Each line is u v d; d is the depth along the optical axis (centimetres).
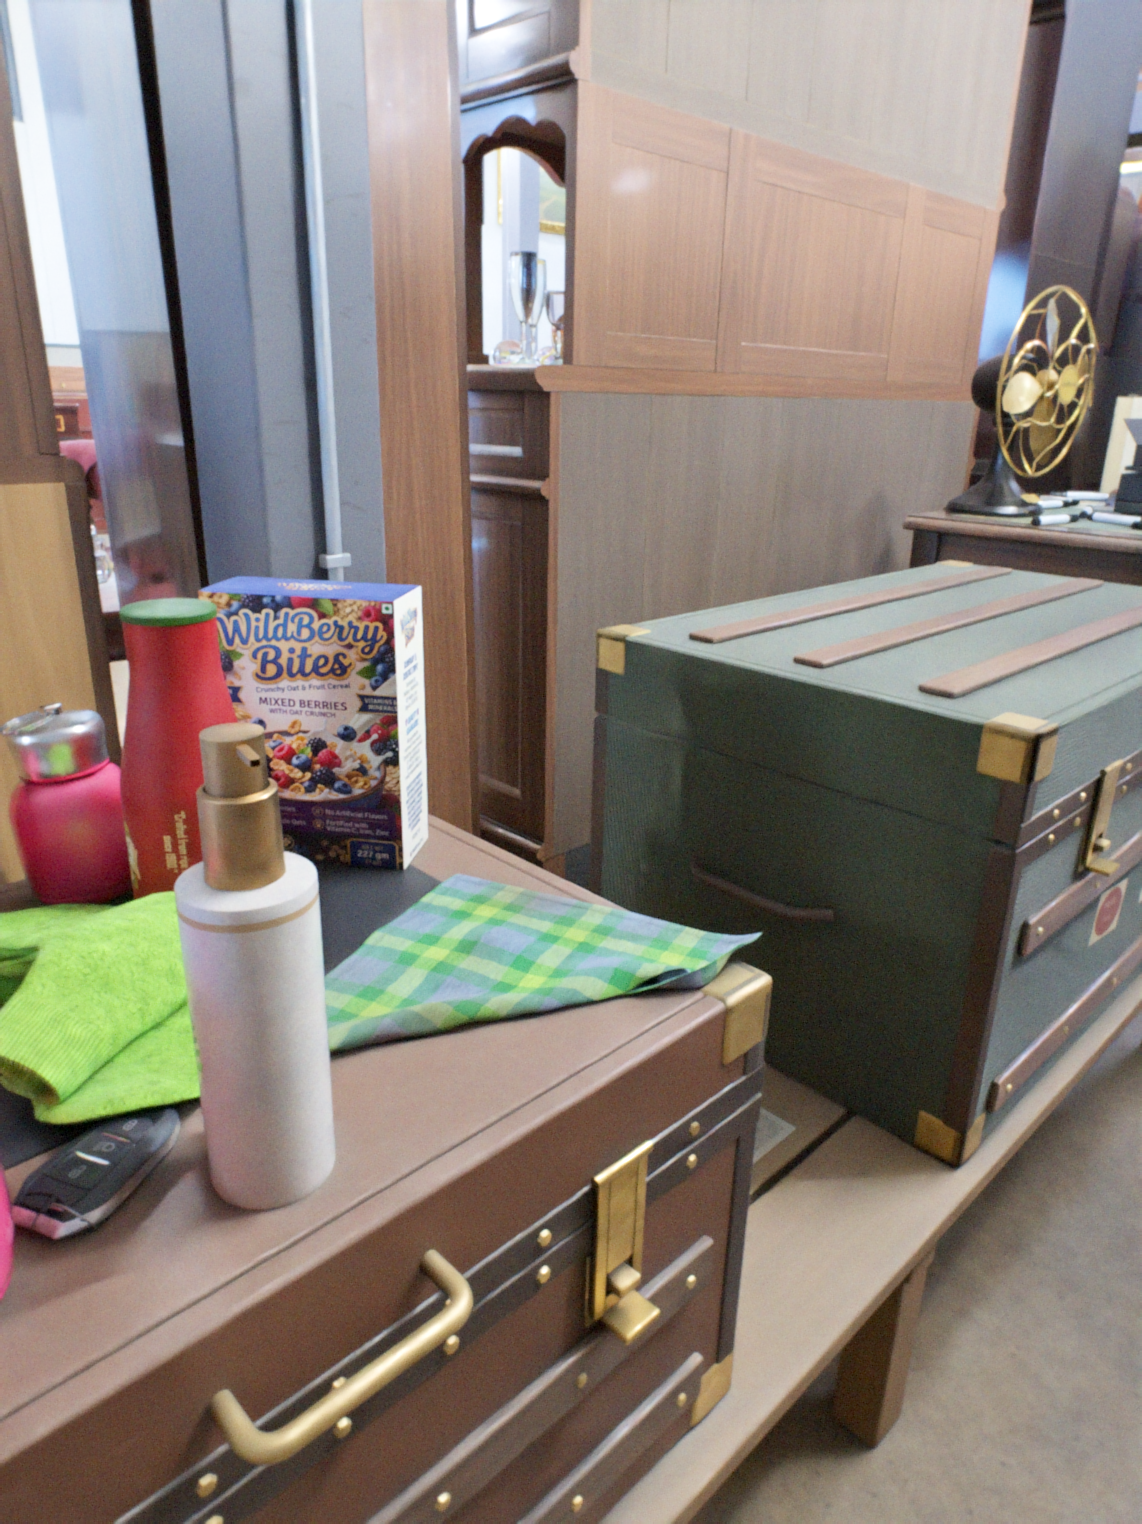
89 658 111.2
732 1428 70.7
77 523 106.7
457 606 150.0
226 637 70.2
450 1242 46.6
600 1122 52.7
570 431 152.9
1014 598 132.9
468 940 63.6
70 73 114.1
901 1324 93.4
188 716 59.8
